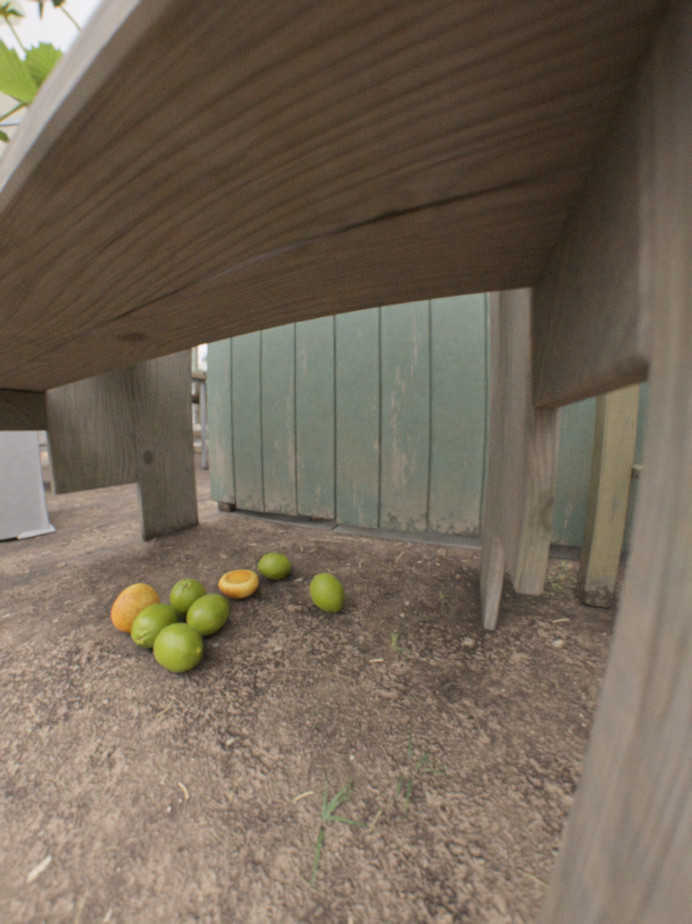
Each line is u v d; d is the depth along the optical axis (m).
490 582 0.419
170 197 0.111
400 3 0.055
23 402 0.526
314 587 0.486
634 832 0.053
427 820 0.195
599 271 0.089
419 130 0.085
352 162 0.098
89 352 0.319
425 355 0.745
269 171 0.102
